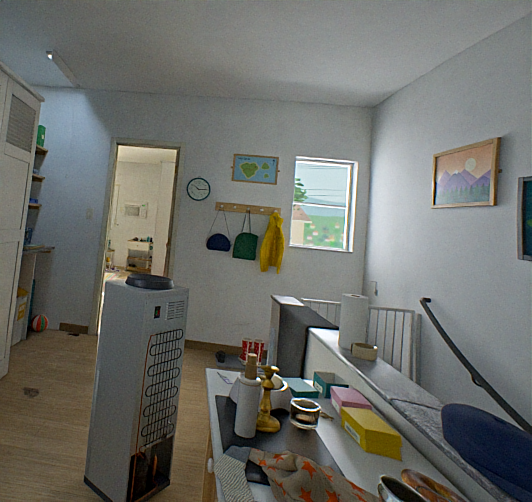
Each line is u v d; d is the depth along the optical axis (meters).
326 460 0.915
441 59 2.817
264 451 0.900
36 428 2.221
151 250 9.079
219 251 4.056
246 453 0.884
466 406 1.015
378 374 1.380
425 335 2.765
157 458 1.896
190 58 3.298
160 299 1.743
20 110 2.740
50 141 4.365
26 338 3.797
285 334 2.432
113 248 9.554
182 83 3.900
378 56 2.876
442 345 2.597
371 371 1.406
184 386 3.046
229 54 3.149
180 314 1.915
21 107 2.755
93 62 3.601
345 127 4.025
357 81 3.392
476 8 2.260
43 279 4.236
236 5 2.440
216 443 0.949
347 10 2.337
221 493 0.768
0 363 2.786
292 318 2.311
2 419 2.273
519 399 2.193
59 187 4.307
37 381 2.861
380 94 3.621
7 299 2.829
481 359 2.334
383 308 2.866
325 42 2.774
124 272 8.956
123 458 1.641
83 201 4.263
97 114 4.332
